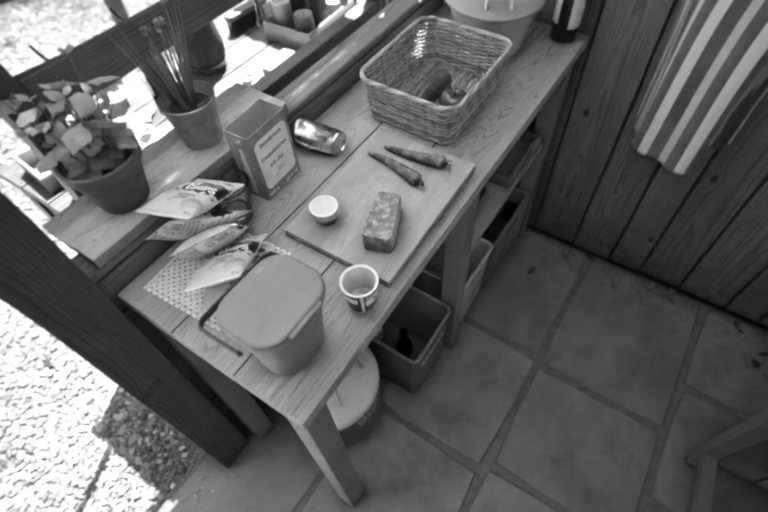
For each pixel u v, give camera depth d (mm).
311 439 903
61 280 776
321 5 1508
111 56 900
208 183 895
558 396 1663
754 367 1704
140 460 1578
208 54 1407
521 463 1540
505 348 1772
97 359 907
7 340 1848
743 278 1686
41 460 1604
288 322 688
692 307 1850
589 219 1882
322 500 1493
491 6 1205
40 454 1601
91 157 823
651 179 1635
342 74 1238
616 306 1862
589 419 1614
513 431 1599
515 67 1310
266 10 1685
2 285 704
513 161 1596
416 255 949
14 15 3287
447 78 1220
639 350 1753
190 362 1135
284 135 1003
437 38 1405
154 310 893
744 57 1090
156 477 1559
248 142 916
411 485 1511
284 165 1042
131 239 895
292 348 731
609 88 1474
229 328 685
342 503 1487
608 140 1599
